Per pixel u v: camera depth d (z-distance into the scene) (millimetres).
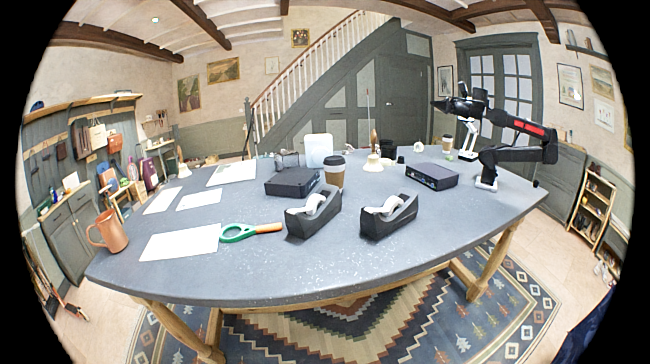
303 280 289
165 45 2154
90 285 591
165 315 375
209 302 241
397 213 389
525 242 1082
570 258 603
